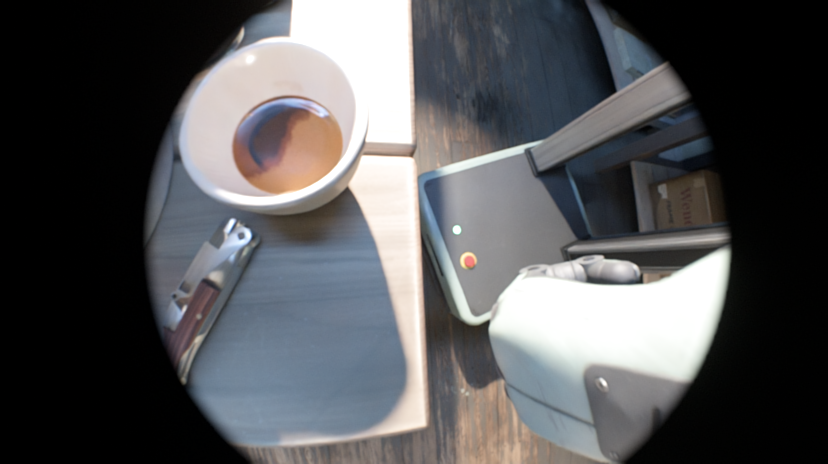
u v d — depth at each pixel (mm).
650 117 462
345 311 142
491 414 992
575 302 66
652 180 1079
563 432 70
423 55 1039
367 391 141
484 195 767
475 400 980
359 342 143
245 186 102
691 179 869
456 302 730
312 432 131
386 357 146
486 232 760
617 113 508
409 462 891
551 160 742
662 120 1158
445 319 974
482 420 980
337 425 135
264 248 133
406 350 149
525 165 815
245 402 123
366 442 858
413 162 160
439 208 727
